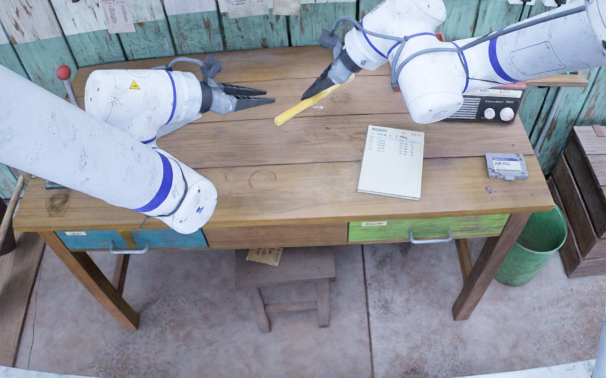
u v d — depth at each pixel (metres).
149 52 1.462
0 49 1.402
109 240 1.194
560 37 0.576
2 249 1.822
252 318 1.717
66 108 0.513
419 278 1.771
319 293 1.447
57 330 1.710
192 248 1.226
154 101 0.782
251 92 0.989
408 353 1.596
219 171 1.154
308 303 1.541
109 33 1.390
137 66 1.445
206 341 1.670
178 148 1.210
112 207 1.107
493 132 1.181
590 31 0.515
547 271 1.738
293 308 1.547
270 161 1.163
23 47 1.407
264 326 1.636
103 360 1.633
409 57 0.796
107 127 0.588
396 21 0.820
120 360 1.632
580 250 1.612
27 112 0.449
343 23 1.392
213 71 0.853
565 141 1.813
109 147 0.575
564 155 1.716
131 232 1.162
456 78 0.802
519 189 1.066
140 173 0.637
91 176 0.564
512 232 1.176
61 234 1.174
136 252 1.171
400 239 1.199
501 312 1.656
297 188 1.108
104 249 1.235
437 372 1.544
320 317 1.600
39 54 1.436
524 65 0.688
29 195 1.149
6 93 0.422
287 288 1.784
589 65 0.569
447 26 1.390
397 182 1.085
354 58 0.913
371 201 1.073
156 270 1.860
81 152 0.532
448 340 1.612
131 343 1.673
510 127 1.189
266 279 1.325
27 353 1.649
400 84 0.835
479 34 1.408
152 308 1.759
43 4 1.286
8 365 1.598
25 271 1.860
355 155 1.158
